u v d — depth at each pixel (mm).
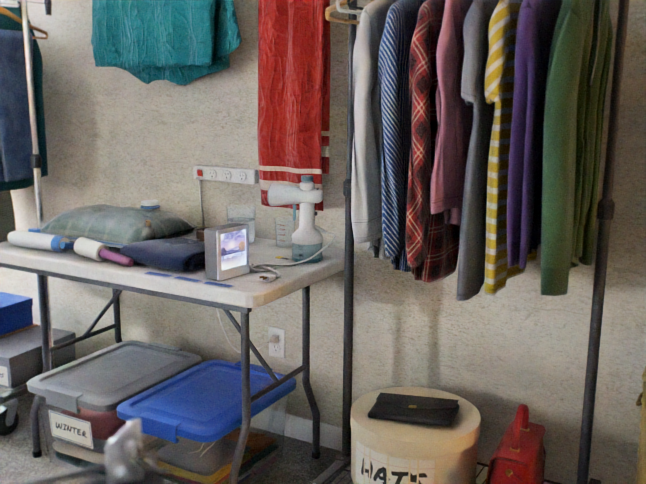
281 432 2798
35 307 3376
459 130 1808
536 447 1993
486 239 1770
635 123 2025
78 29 2945
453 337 2402
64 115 3068
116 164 2977
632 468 2199
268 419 2818
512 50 1722
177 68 2563
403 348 2498
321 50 2258
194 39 2441
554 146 1611
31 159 2744
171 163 2839
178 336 2983
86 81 2975
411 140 1776
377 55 1851
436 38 1763
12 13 2751
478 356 2372
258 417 2840
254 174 2630
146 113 2854
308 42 2273
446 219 1852
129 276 2170
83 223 2551
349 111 2090
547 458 2321
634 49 1994
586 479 1954
